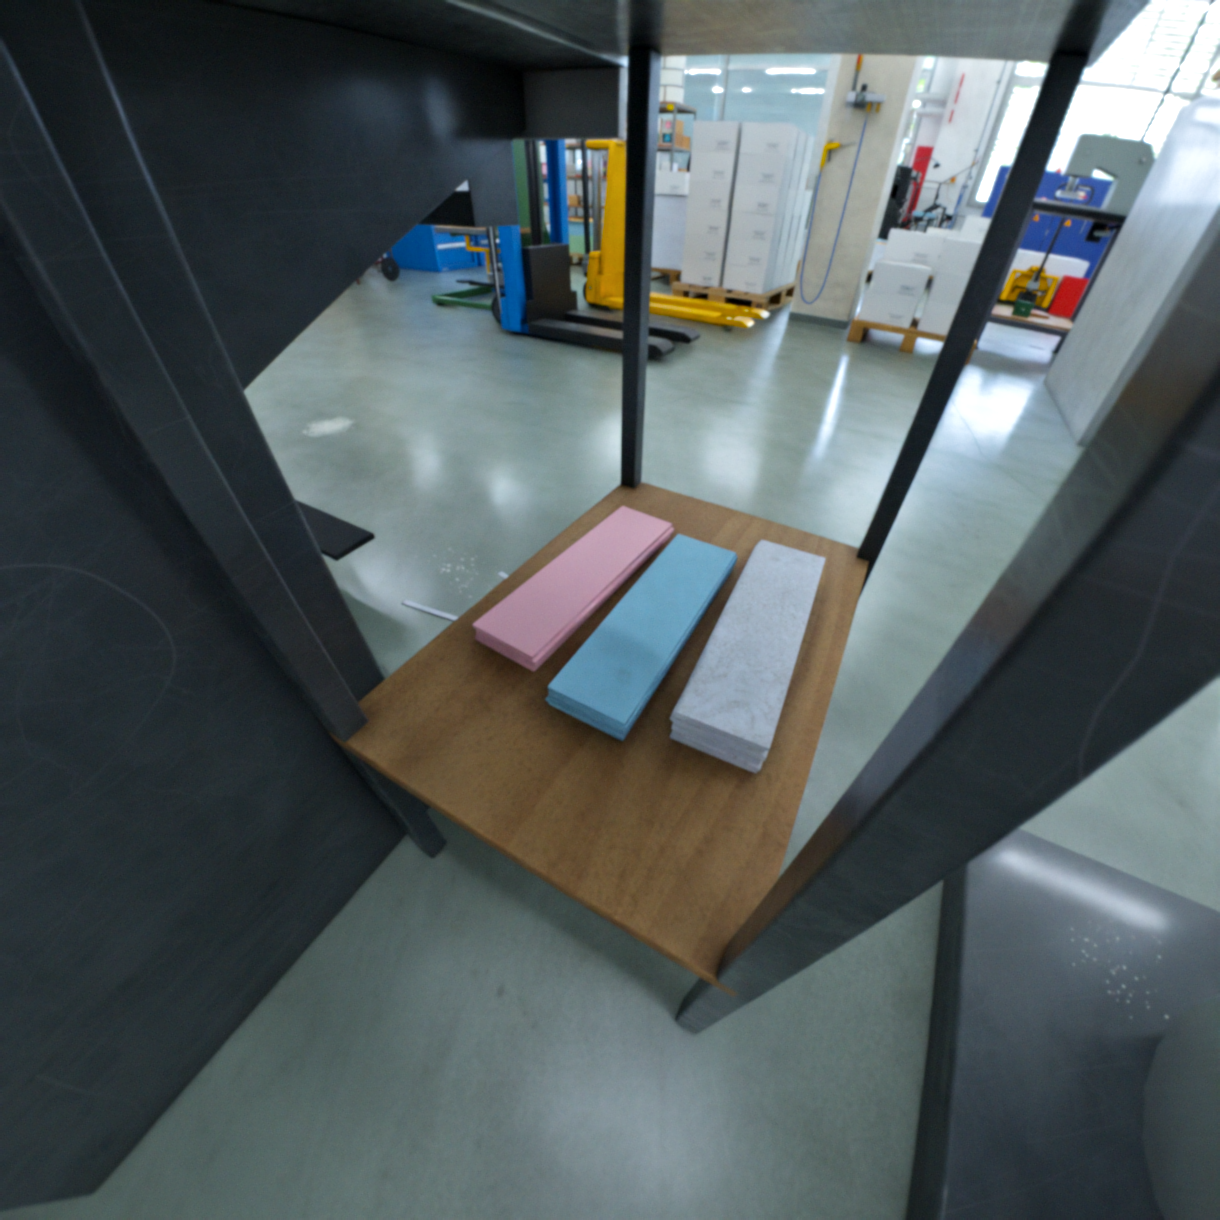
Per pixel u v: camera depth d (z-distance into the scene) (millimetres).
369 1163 436
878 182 2864
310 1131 449
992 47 361
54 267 185
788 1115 483
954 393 2448
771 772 447
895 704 912
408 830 605
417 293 3811
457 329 2914
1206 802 770
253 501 354
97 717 304
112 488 274
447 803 410
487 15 364
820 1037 536
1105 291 2226
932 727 108
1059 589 74
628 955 594
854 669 974
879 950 606
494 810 408
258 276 409
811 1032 540
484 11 358
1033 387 2675
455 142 521
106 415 259
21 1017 303
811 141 3379
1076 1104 438
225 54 324
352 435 1700
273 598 338
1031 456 1879
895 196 6249
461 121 517
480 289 3723
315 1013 526
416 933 597
